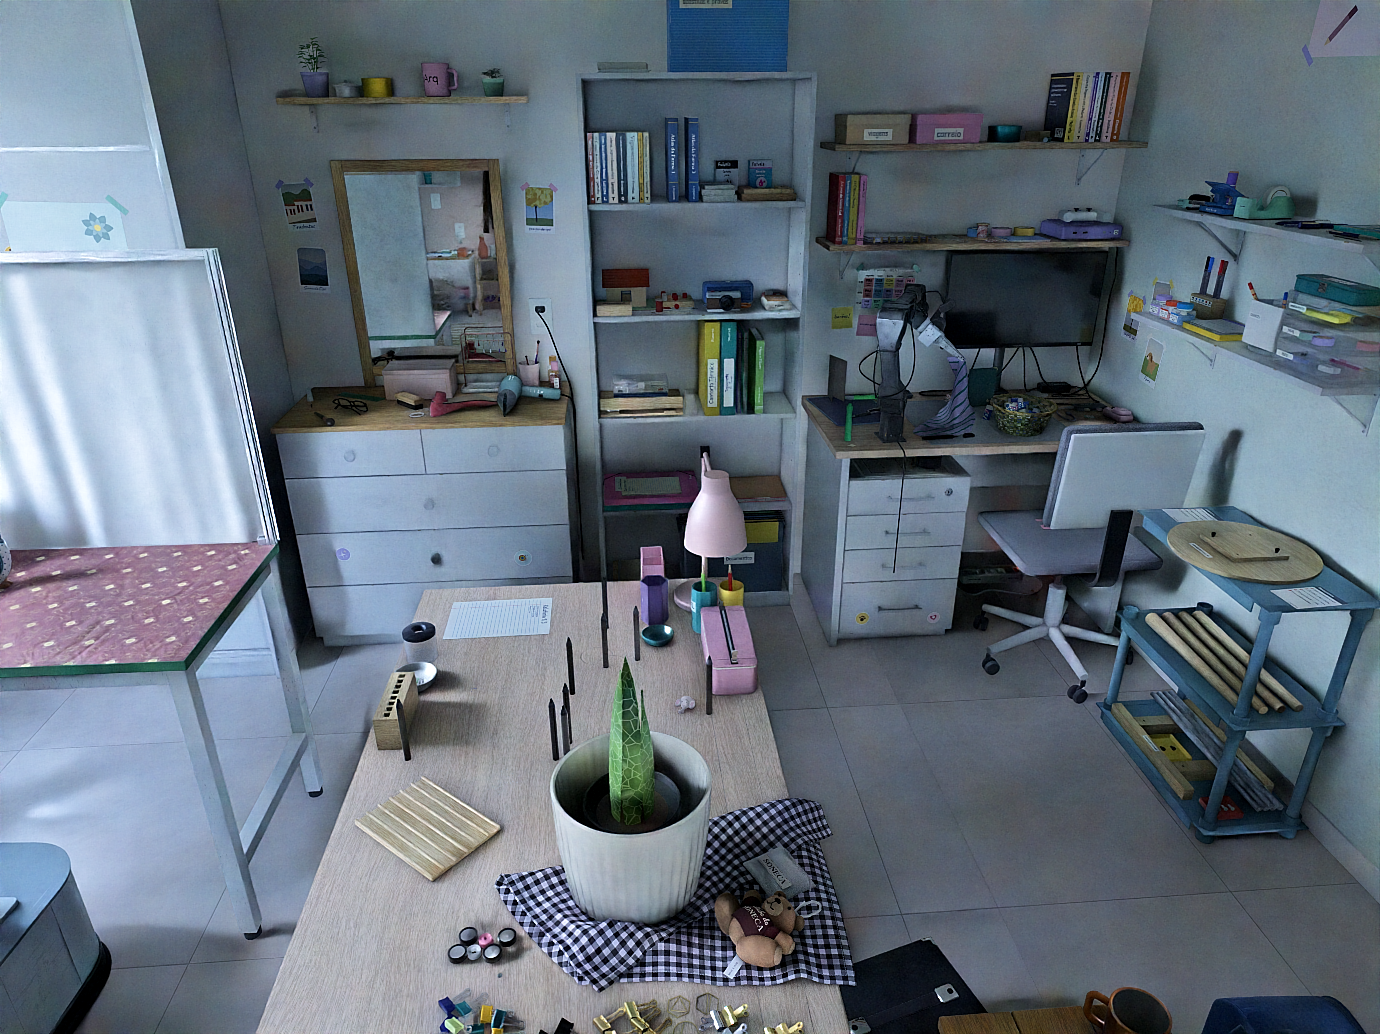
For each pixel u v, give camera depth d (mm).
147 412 2086
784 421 3329
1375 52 2073
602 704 1621
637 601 1955
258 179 2922
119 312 1992
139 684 1780
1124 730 2677
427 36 2795
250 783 2548
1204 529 2389
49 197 2406
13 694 2939
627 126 2925
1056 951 2031
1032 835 2352
